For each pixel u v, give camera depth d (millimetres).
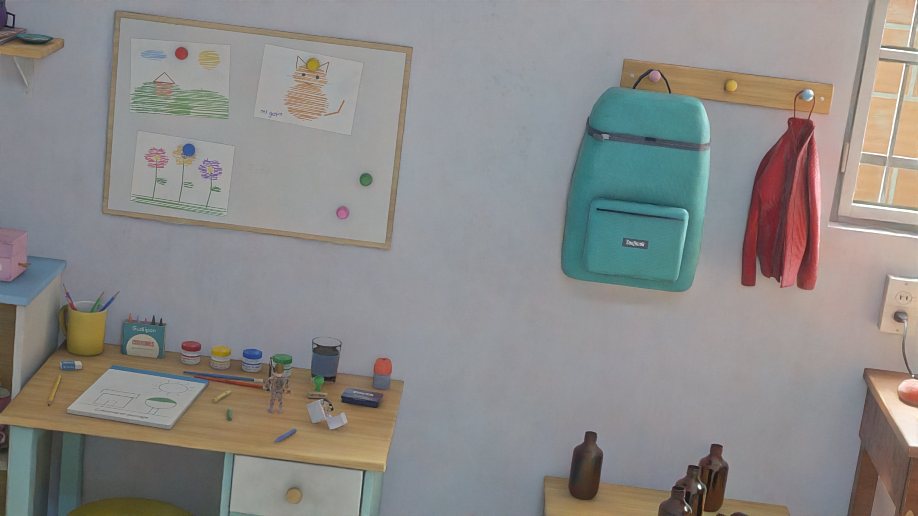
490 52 3468
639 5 3431
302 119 3504
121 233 3596
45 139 3553
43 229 3601
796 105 3448
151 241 3598
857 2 3411
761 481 3674
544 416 3658
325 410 3320
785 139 3423
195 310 3632
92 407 3260
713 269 3561
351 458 3191
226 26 3465
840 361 3599
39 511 3679
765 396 3626
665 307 3586
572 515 3464
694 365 3615
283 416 3358
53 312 3582
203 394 3422
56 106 3534
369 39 3471
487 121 3503
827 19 3422
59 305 3626
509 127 3504
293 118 3504
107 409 3259
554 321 3604
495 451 3683
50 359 3513
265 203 3553
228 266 3604
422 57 3476
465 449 3685
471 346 3626
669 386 3629
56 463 3733
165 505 3497
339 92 3487
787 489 3676
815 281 3501
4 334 3649
